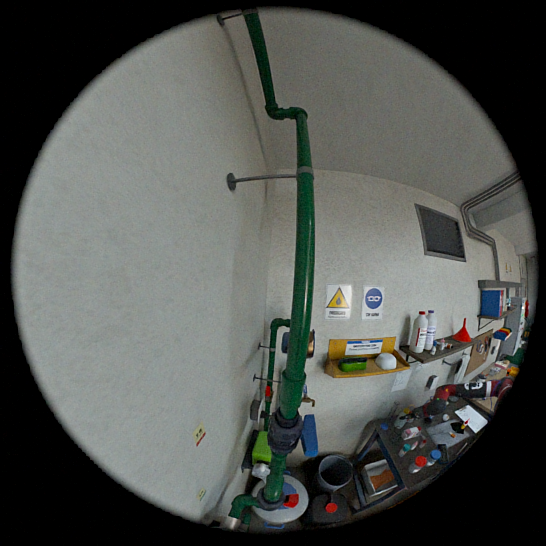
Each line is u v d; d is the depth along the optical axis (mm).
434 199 552
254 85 205
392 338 538
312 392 579
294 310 176
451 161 243
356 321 596
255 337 503
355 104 262
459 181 305
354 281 622
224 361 247
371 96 199
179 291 140
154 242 101
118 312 64
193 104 83
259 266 519
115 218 58
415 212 583
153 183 85
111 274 60
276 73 190
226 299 265
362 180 669
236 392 296
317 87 232
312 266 178
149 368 83
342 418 511
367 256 623
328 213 683
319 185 711
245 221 341
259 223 476
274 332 548
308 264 176
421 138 258
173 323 127
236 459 208
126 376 56
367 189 658
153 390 78
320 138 492
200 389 155
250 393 430
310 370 601
